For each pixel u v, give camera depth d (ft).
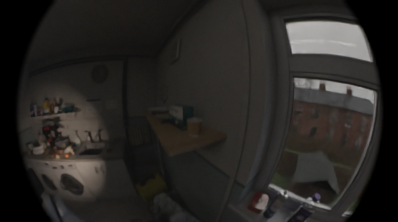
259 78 0.969
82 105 3.107
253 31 0.891
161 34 3.657
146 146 5.664
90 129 3.497
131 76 4.611
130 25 2.485
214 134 1.420
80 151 2.405
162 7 1.970
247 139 1.153
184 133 1.425
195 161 2.249
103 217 1.584
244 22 0.903
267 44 0.905
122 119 4.664
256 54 0.942
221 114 1.501
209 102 1.706
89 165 2.280
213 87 1.596
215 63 1.504
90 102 3.409
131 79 4.644
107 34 2.454
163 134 1.341
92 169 2.353
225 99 1.415
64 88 2.151
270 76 0.989
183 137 1.287
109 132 4.231
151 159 5.933
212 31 1.455
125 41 3.560
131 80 4.654
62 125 2.188
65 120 2.360
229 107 1.367
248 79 1.034
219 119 1.542
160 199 1.789
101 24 1.700
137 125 4.947
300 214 0.423
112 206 2.479
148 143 5.723
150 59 5.021
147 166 5.689
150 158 5.886
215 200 1.702
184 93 2.431
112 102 4.209
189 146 1.077
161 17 2.474
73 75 2.440
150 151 5.847
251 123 1.103
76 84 2.683
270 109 1.100
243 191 1.190
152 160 5.980
